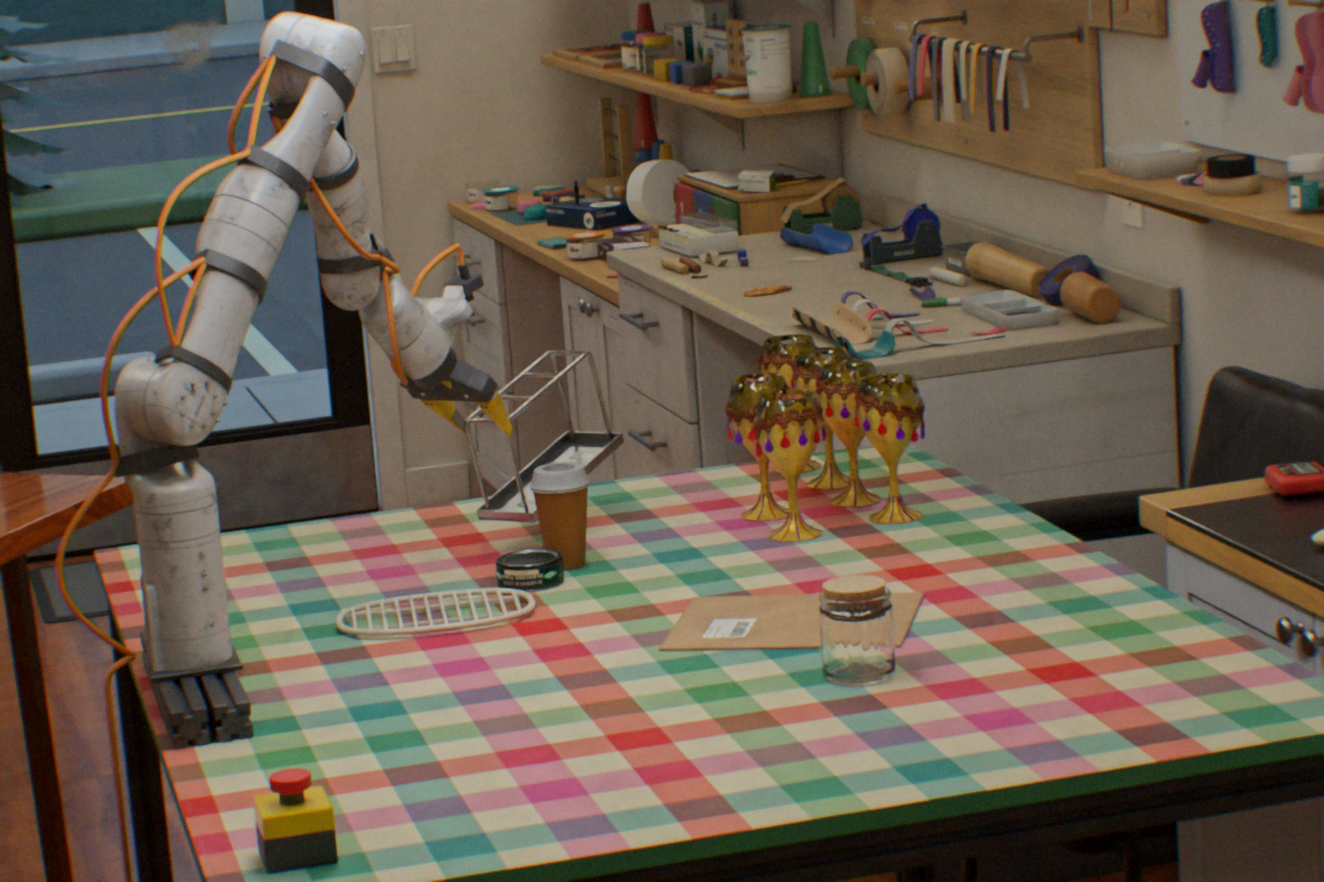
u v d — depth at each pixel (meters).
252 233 3.343
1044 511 4.629
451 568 3.891
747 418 3.970
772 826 2.843
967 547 3.785
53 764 5.111
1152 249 5.077
